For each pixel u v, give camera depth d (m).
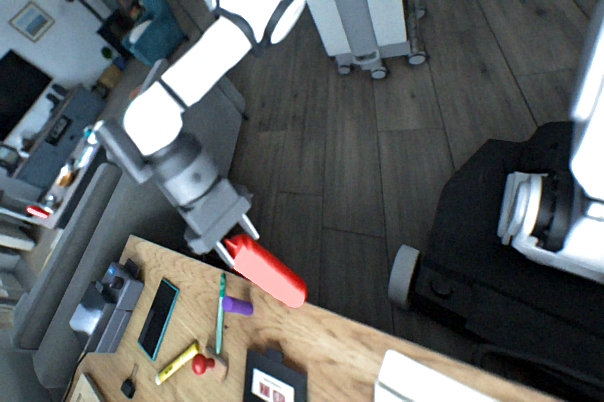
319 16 1.193
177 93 0.391
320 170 1.302
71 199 1.998
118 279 0.664
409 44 1.232
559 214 0.368
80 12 4.612
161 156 0.323
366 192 1.115
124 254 0.822
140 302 0.675
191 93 0.370
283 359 0.428
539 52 1.019
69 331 0.758
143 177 0.324
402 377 0.340
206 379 0.480
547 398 0.274
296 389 0.385
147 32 3.159
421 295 0.708
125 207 0.951
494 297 0.641
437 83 1.191
